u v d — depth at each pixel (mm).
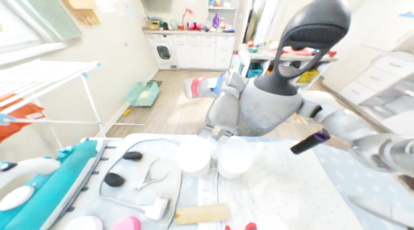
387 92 1650
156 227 256
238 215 273
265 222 240
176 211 273
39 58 878
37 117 633
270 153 393
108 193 299
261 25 2984
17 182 792
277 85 311
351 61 1978
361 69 1844
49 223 253
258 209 283
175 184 318
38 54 873
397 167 149
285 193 307
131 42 1884
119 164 353
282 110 328
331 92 2332
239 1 2198
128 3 1792
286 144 420
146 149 392
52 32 946
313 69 1462
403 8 1454
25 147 823
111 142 429
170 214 272
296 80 1479
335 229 261
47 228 250
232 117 217
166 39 2302
